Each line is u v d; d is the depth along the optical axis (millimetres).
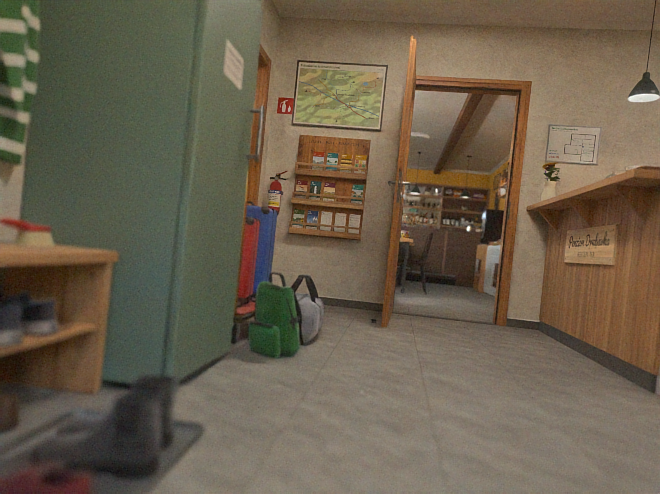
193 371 2002
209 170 1809
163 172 1671
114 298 1689
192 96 1663
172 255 1666
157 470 1140
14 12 1521
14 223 1383
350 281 4603
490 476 1312
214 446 1322
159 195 1673
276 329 2318
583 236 3486
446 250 10040
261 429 1466
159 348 1669
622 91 4336
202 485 1114
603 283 3122
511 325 4420
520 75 4436
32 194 1726
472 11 4341
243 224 2477
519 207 4428
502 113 7182
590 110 4365
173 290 1667
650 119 4307
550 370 2733
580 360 3135
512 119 7433
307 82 4655
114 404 1125
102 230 1696
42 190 1722
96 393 1643
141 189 1680
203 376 1945
